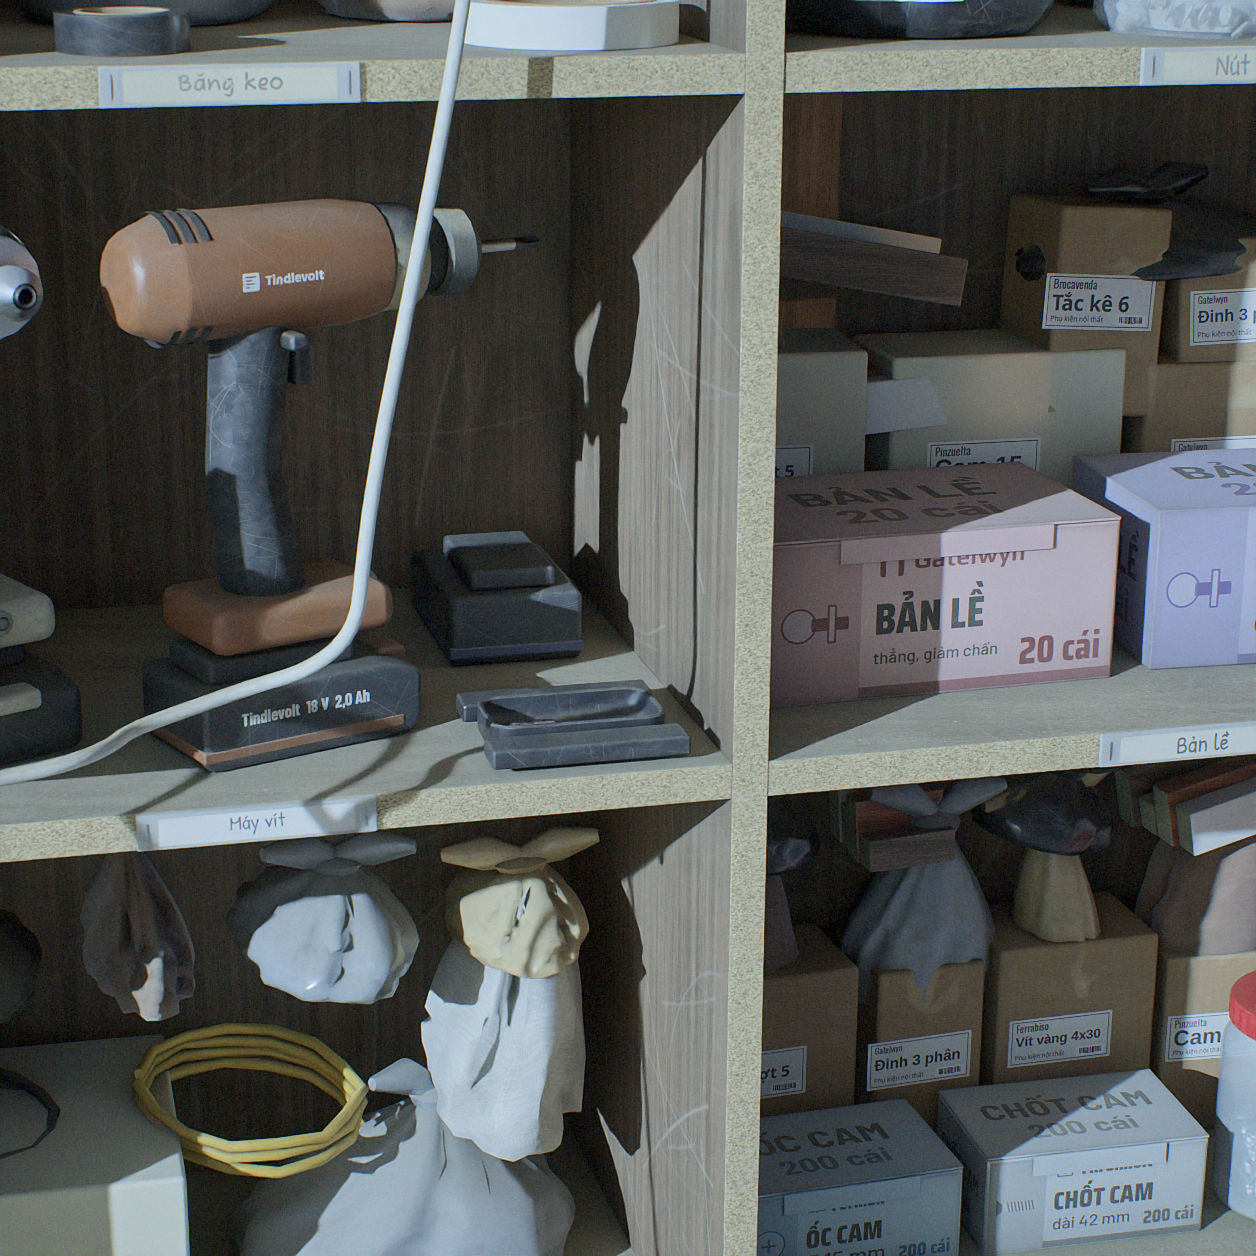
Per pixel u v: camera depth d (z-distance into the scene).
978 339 1.602
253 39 1.283
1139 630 1.484
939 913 1.660
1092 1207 1.610
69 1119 1.505
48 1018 1.642
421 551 1.551
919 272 1.539
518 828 1.684
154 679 1.339
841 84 1.242
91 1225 1.438
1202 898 1.720
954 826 1.654
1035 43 1.287
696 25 1.299
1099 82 1.273
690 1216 1.468
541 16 1.230
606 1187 1.663
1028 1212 1.601
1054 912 1.689
